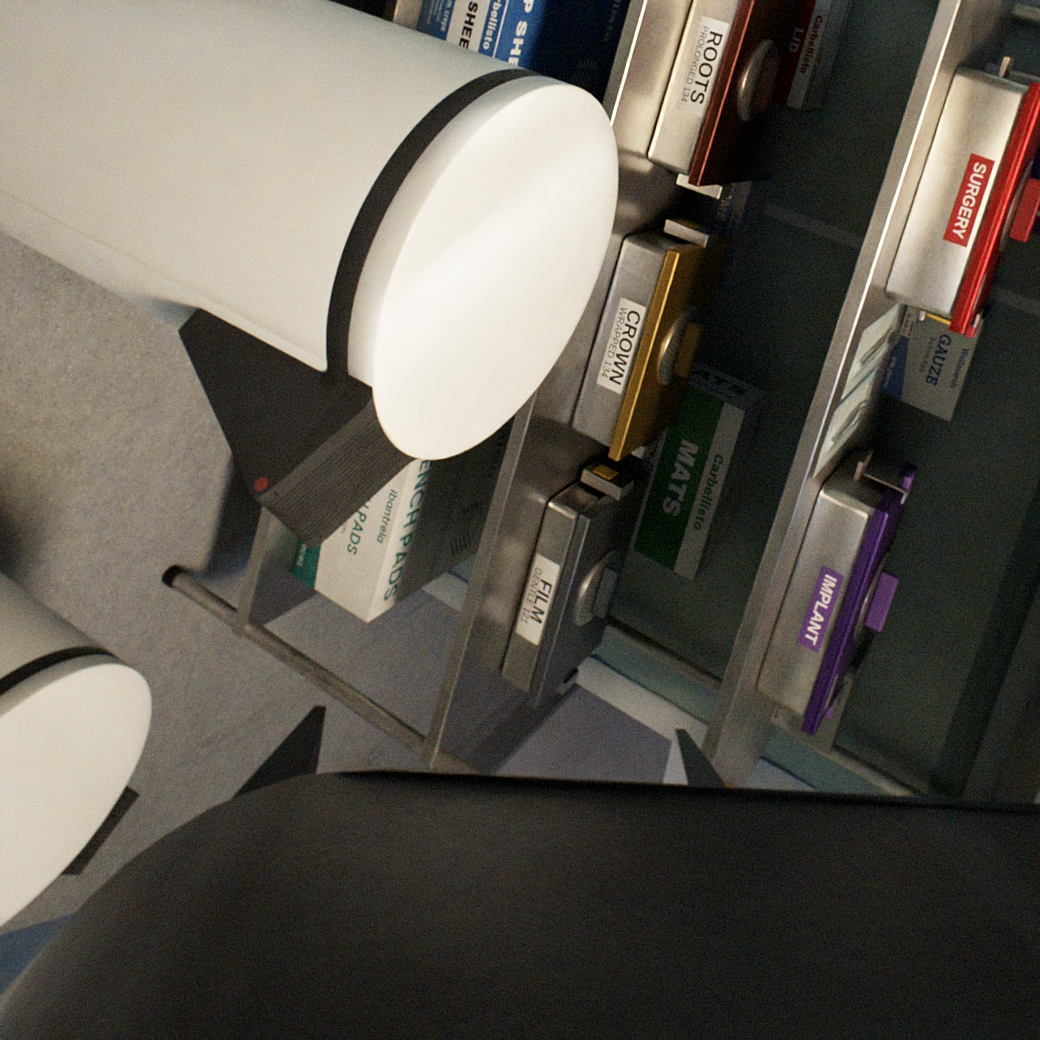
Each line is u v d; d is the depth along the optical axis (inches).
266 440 29.84
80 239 35.22
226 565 68.79
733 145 56.85
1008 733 62.66
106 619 60.58
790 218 67.62
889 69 64.98
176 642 66.74
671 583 71.55
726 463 62.95
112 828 42.54
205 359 31.83
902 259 49.33
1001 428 62.57
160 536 62.41
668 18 52.77
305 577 63.03
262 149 31.61
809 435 46.93
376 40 34.79
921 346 58.34
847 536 50.60
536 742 120.87
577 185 36.57
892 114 64.94
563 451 58.29
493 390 35.78
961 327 48.07
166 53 34.35
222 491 66.14
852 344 46.76
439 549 66.44
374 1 64.48
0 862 36.00
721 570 70.04
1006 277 62.32
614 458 56.25
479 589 54.27
